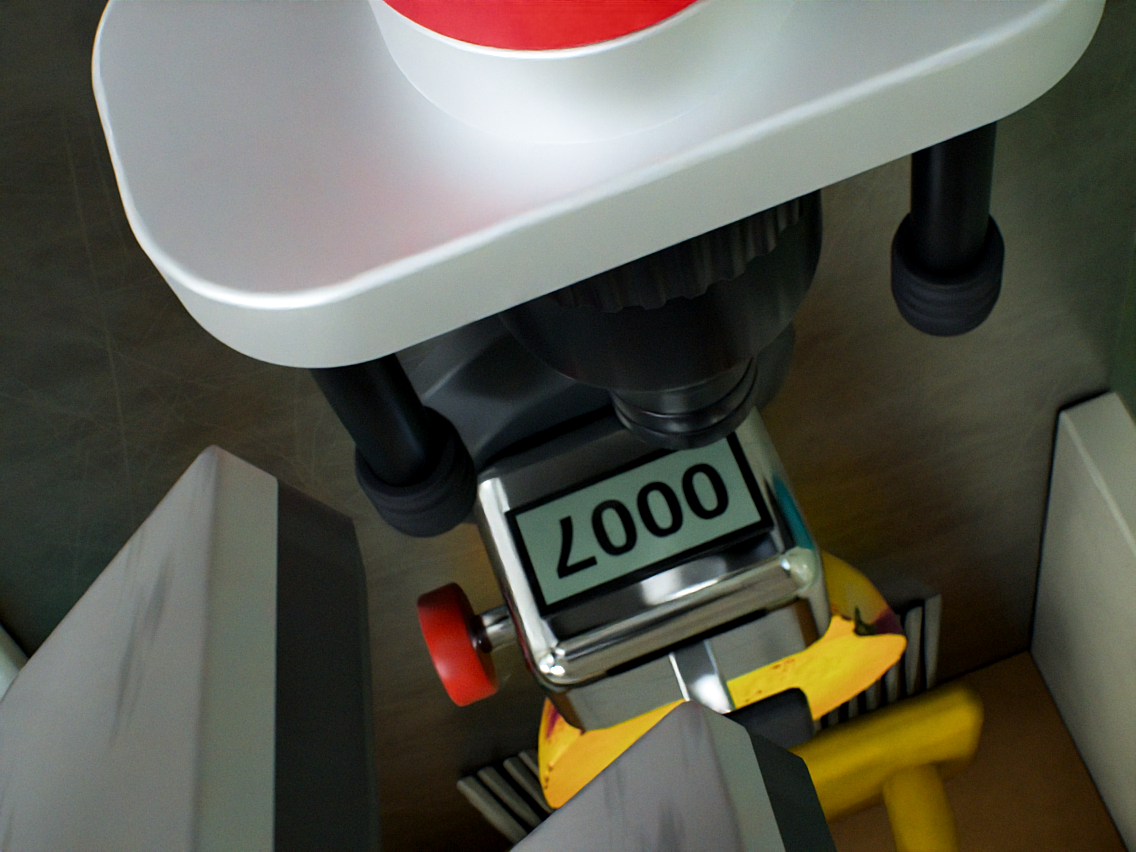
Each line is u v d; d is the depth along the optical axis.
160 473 0.325
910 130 0.197
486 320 0.314
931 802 0.520
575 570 0.312
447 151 0.193
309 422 0.327
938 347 0.385
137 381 0.298
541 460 0.323
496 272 0.194
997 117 0.200
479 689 0.327
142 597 0.075
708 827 0.082
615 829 0.089
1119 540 0.425
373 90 0.199
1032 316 0.387
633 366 0.238
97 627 0.078
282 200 0.194
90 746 0.071
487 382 0.317
